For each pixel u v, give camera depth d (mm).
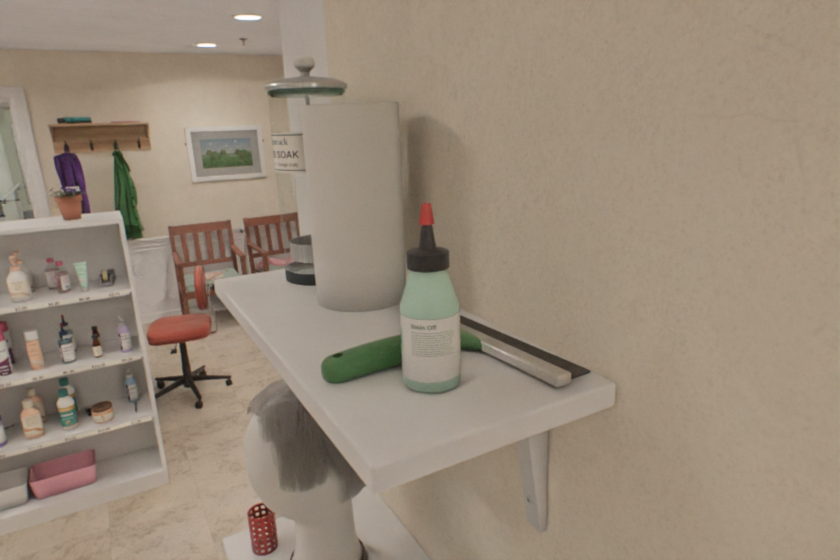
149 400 3090
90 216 2784
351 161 616
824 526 346
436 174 668
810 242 326
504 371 498
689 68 372
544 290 533
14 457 2948
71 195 2733
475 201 607
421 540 884
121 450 3195
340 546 813
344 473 749
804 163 322
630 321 449
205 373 4334
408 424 418
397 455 380
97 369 3043
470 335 542
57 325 2908
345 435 408
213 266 5756
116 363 2789
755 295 359
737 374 378
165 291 5587
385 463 374
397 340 510
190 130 5363
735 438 387
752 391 371
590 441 512
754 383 369
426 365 453
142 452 3216
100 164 5093
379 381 487
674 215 399
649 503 464
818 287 326
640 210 424
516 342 538
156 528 2741
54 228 2561
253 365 4518
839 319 320
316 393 470
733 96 350
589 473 521
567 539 565
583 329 497
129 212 5137
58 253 2841
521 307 568
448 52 606
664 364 428
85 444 3098
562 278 509
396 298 682
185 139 5379
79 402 3037
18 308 2544
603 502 511
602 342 479
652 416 446
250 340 5036
